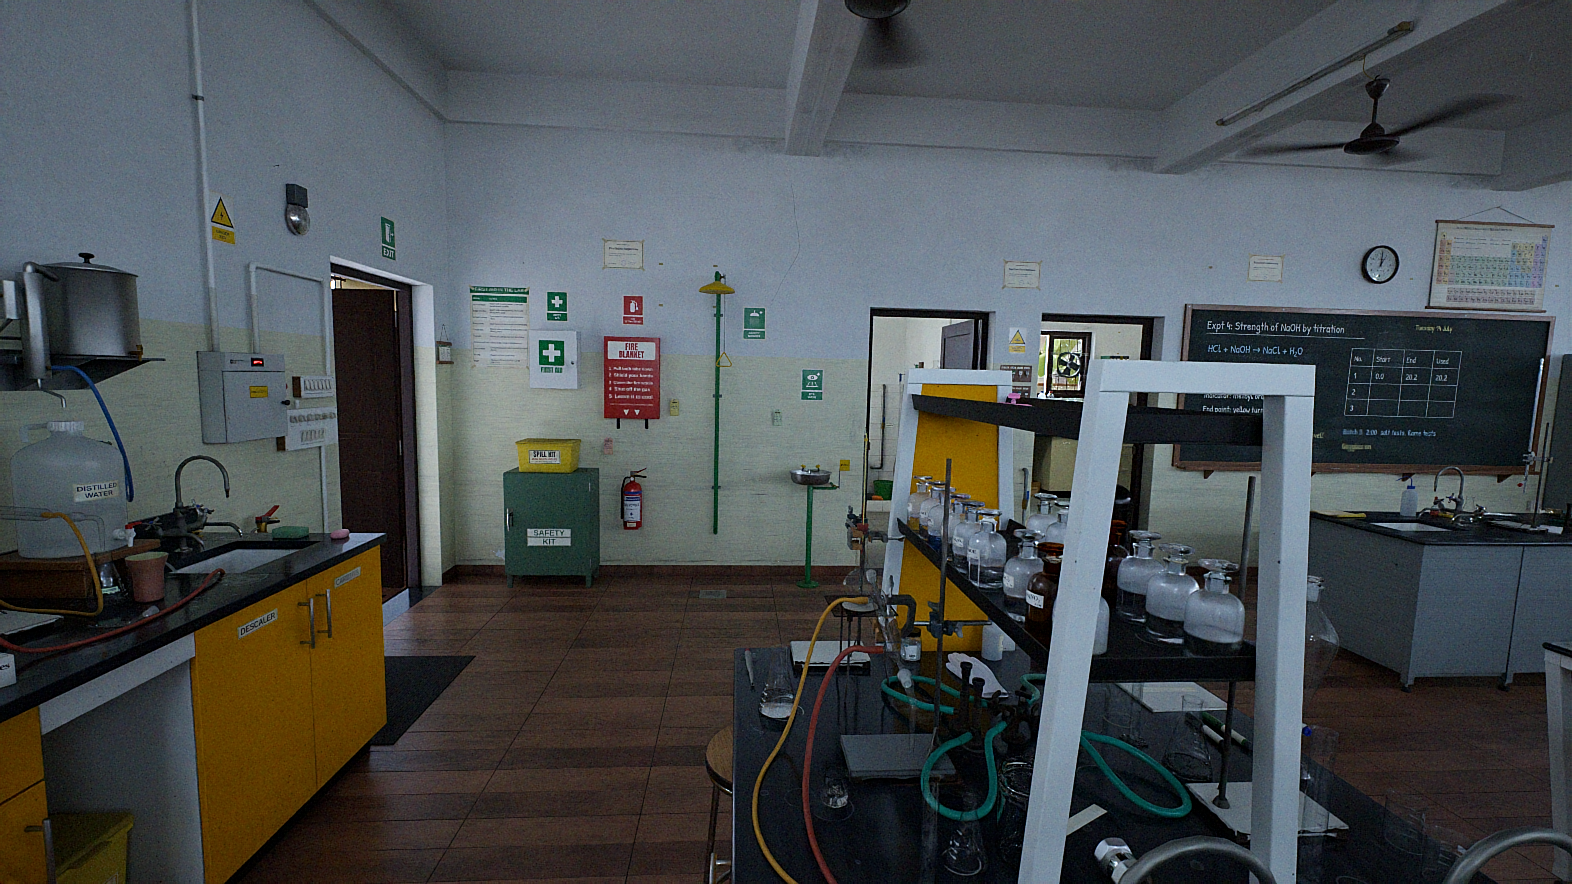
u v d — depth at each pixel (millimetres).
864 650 1258
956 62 4462
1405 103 4927
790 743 1399
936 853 1084
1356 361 5543
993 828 1148
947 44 4226
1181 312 5400
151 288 2453
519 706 3186
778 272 5128
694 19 4001
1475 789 2705
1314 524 4148
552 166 4926
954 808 1199
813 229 5114
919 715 1529
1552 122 5081
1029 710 1565
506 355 5040
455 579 5087
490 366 5040
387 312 4633
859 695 1619
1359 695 3514
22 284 1873
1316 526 4134
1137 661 937
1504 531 3741
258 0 2971
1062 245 5271
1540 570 3548
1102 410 854
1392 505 5716
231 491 2858
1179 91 4818
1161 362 853
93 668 1480
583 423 5136
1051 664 913
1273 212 5372
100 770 1806
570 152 4926
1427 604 3518
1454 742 3065
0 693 1343
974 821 1165
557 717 3093
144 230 2420
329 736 2396
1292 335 5478
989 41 4176
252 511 2984
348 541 2574
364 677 2617
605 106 4859
